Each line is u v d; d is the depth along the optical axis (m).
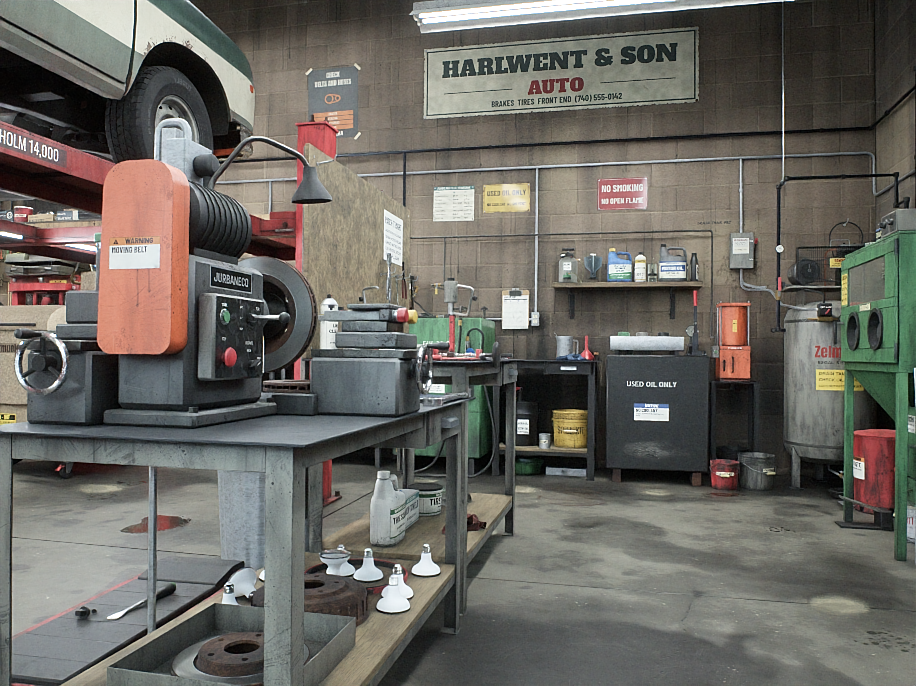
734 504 4.556
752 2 4.382
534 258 6.142
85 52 3.278
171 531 3.722
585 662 2.192
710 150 5.829
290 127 6.672
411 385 1.761
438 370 2.614
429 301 6.347
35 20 2.987
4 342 5.234
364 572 2.257
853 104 5.590
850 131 5.592
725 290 5.789
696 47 5.861
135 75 3.594
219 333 1.424
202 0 6.904
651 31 5.944
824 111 5.638
